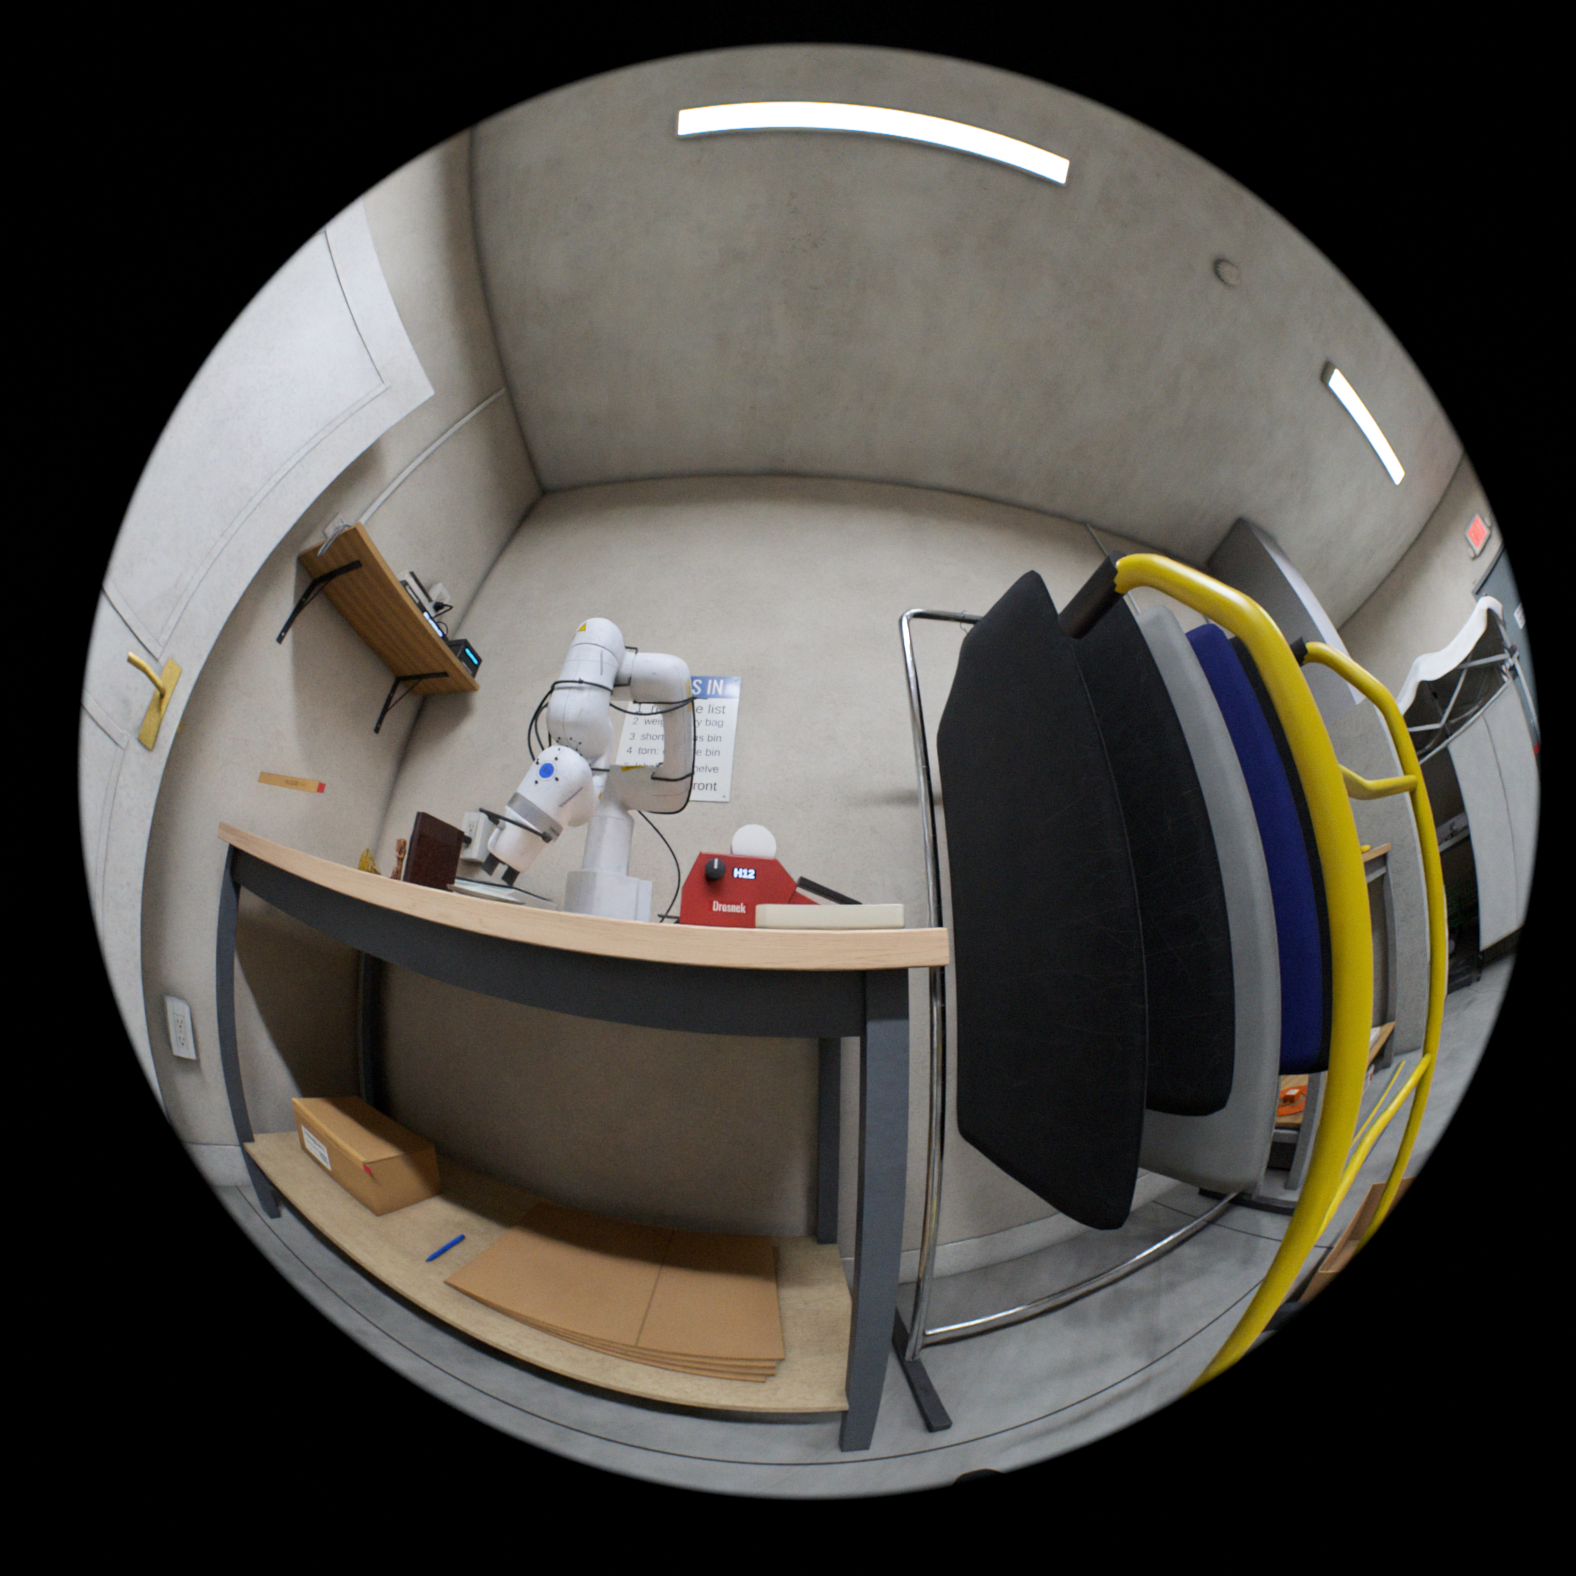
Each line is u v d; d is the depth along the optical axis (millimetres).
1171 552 1772
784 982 384
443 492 981
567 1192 607
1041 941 534
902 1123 321
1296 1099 464
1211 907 396
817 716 1159
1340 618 1661
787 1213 646
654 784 730
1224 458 1140
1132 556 248
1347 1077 52
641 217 555
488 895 414
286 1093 305
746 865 567
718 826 1020
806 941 364
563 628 1252
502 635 1236
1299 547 1360
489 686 1149
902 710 1184
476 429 1018
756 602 1323
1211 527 1533
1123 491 1526
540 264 620
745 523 1504
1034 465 1521
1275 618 1324
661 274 803
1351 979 73
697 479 1648
